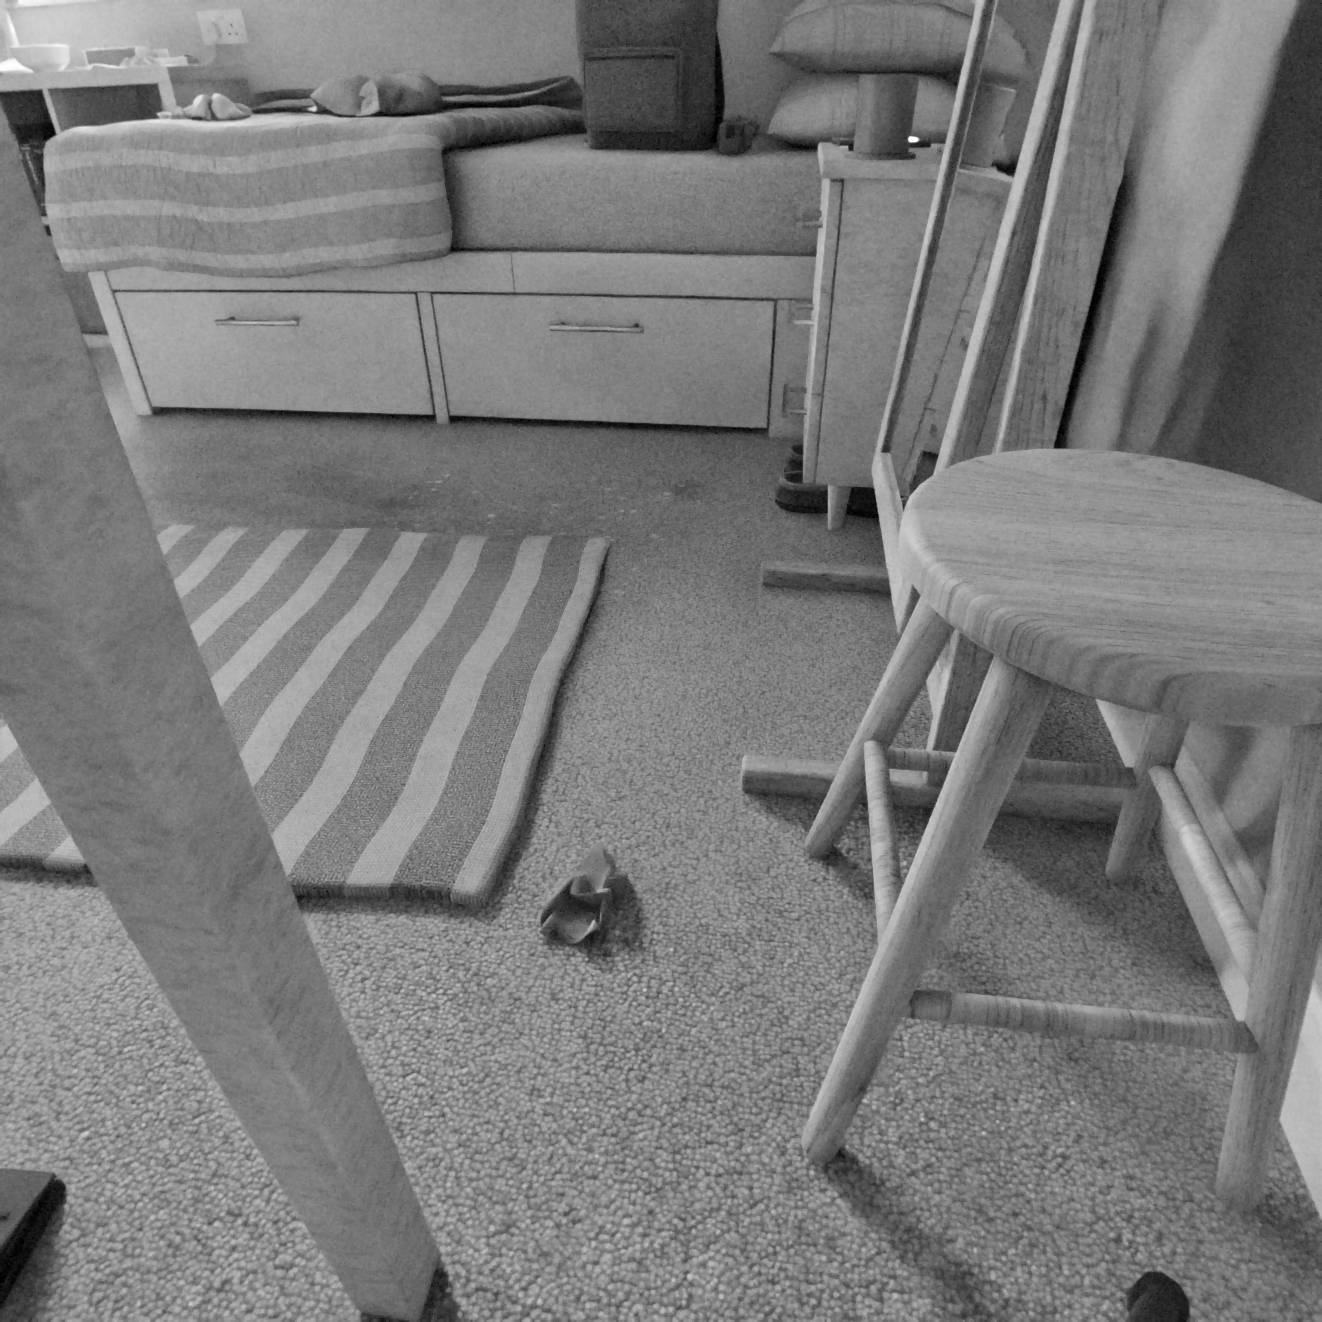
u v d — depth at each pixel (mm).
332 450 1846
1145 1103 659
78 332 225
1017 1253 574
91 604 237
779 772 934
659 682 1131
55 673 243
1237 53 849
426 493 1648
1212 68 902
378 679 1129
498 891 843
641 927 806
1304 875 471
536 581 1342
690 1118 656
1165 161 1013
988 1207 600
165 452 1851
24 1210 569
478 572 1370
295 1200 448
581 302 1773
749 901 831
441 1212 600
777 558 1417
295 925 361
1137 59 539
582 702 1096
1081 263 612
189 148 1668
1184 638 401
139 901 304
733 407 1855
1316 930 484
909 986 544
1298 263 729
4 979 756
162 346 1956
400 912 822
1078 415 1273
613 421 1912
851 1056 579
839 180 1173
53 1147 634
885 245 1201
